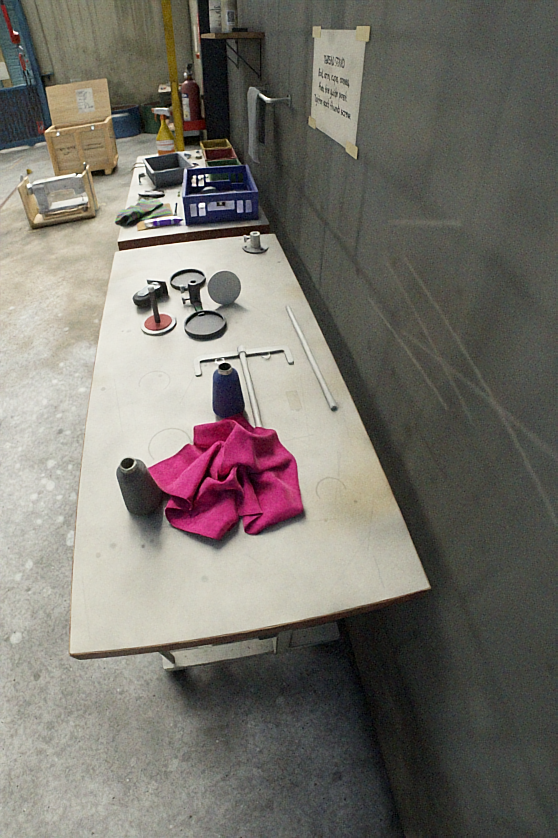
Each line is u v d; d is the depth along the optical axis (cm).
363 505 68.3
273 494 67.8
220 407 77.8
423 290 55.9
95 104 408.2
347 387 96.0
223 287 104.3
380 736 99.6
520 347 38.5
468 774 54.0
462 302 47.2
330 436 78.1
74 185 324.2
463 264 45.5
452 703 58.9
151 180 176.7
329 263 94.7
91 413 81.7
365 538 64.3
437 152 45.1
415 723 74.8
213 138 238.1
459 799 57.1
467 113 37.8
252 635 56.8
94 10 472.5
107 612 55.8
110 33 497.8
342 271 87.1
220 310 105.2
